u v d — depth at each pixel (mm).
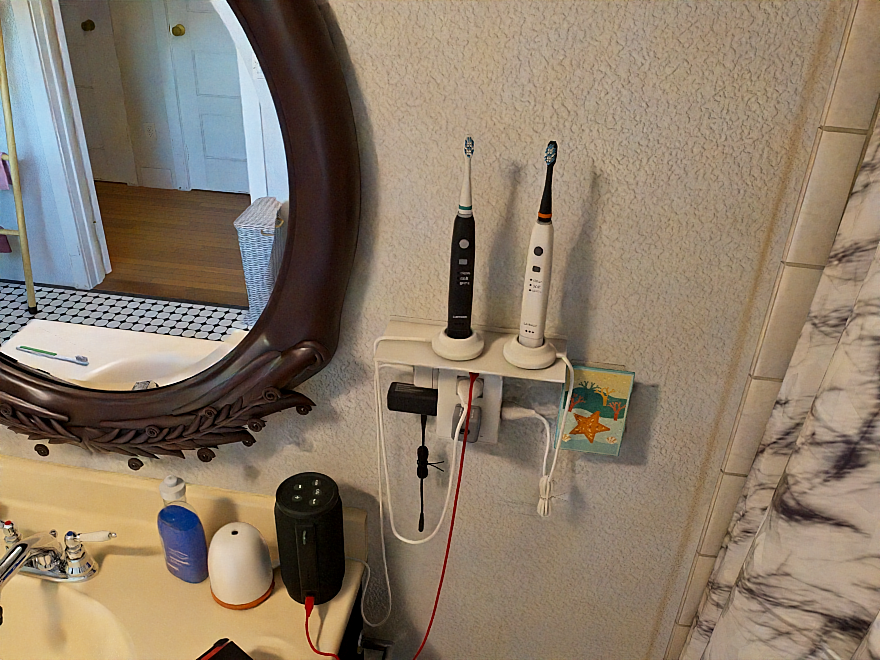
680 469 1054
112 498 1234
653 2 765
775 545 769
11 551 1069
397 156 890
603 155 852
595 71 808
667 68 795
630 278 922
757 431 989
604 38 790
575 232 903
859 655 534
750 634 818
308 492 1069
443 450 1102
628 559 1154
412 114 862
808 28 754
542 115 840
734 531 1025
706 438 1021
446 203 910
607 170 860
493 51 814
